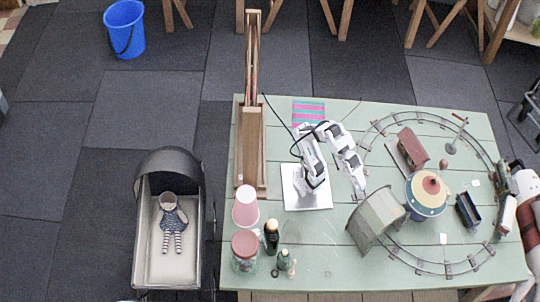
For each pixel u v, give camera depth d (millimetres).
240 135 1498
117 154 2187
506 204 1324
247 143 1182
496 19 2673
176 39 2679
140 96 2407
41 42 2645
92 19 2777
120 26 2337
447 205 1413
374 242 1326
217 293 1837
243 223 1318
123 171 2135
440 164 1188
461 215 1366
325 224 1352
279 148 1496
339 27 2719
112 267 1858
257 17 1253
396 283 1255
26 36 2680
